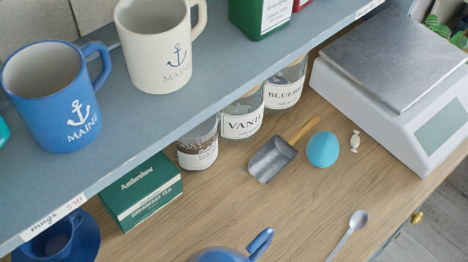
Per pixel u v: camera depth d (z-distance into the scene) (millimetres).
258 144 845
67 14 566
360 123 853
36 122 439
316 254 720
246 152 834
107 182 487
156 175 716
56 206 455
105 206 729
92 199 771
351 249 726
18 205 454
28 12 526
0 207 453
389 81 800
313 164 791
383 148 845
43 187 467
